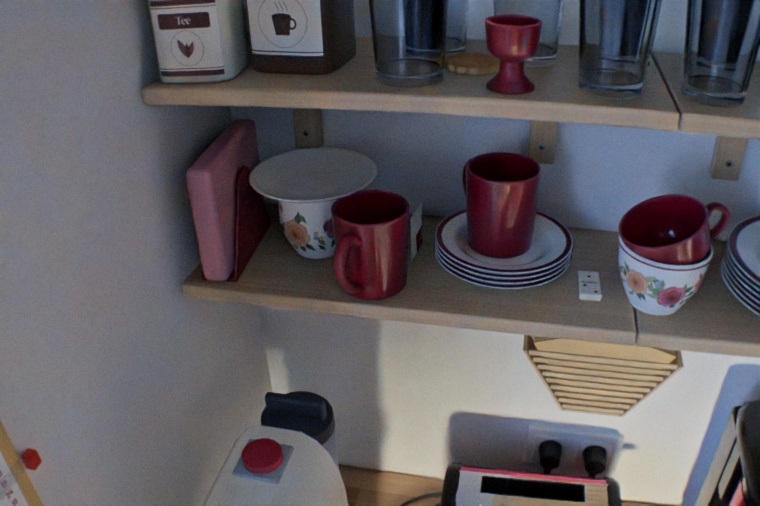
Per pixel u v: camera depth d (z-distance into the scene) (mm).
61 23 537
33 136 523
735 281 689
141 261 709
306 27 631
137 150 679
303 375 1113
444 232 785
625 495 1100
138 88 667
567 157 815
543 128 781
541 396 1024
